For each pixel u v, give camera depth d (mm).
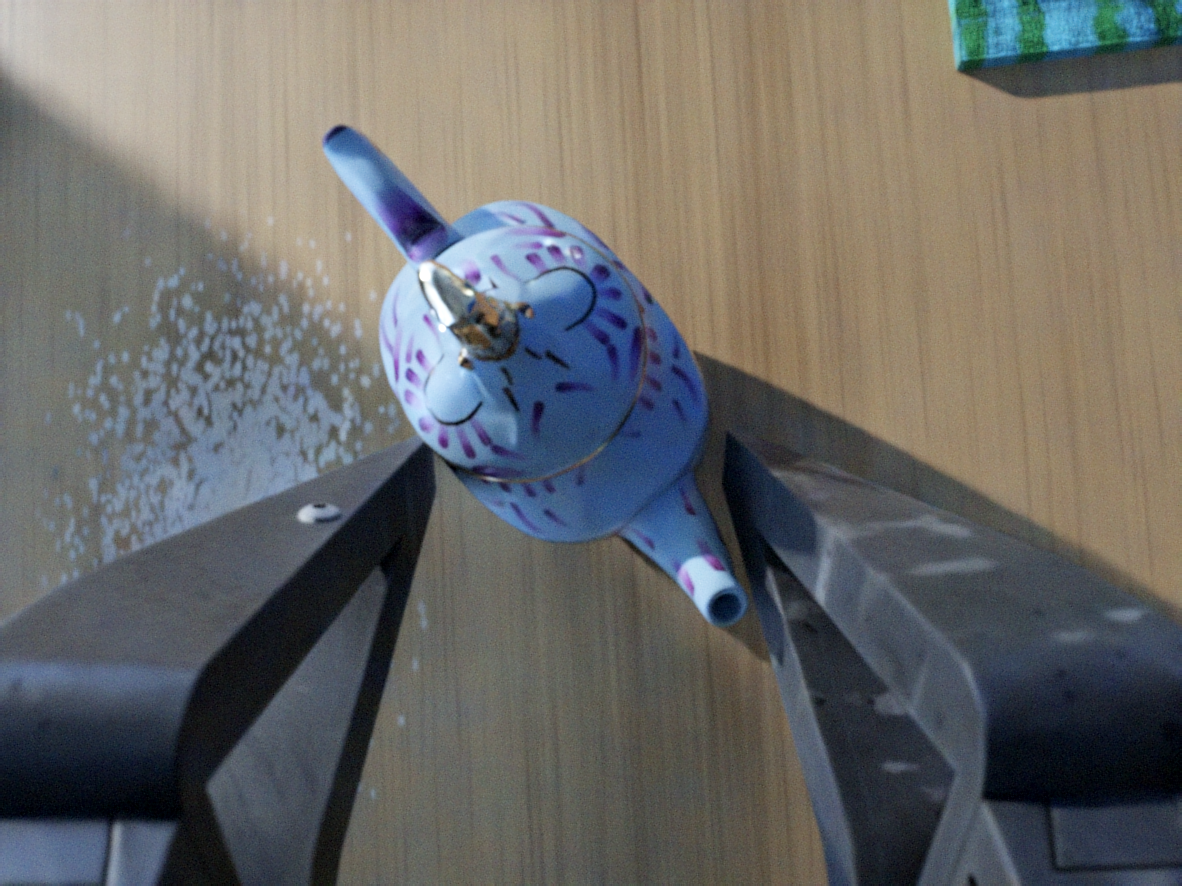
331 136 131
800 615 122
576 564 179
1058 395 168
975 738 73
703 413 139
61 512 196
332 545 102
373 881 180
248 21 199
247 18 199
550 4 189
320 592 99
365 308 189
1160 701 72
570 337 123
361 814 182
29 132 205
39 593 196
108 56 203
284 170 195
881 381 173
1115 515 165
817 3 180
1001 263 172
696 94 183
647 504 139
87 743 70
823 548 104
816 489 115
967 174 174
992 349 171
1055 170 171
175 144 199
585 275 126
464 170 189
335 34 195
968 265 172
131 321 197
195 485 192
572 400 124
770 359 177
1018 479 168
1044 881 67
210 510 191
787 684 121
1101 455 166
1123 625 78
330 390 189
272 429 190
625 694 176
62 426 198
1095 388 167
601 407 125
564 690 178
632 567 177
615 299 126
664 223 182
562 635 178
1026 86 173
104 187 201
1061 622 79
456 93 190
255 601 85
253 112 197
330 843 106
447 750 180
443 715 181
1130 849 69
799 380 175
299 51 196
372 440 187
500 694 179
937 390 172
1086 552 166
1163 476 165
